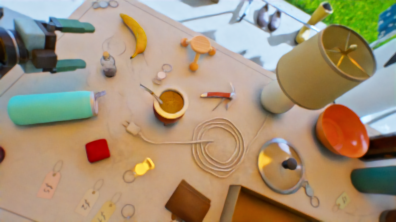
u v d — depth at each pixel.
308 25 1.876
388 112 1.985
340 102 1.785
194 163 0.604
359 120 0.737
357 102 1.658
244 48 1.800
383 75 1.485
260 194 0.547
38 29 0.380
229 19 1.878
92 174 0.527
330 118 0.780
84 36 0.655
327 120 0.779
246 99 0.729
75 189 0.507
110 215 0.506
